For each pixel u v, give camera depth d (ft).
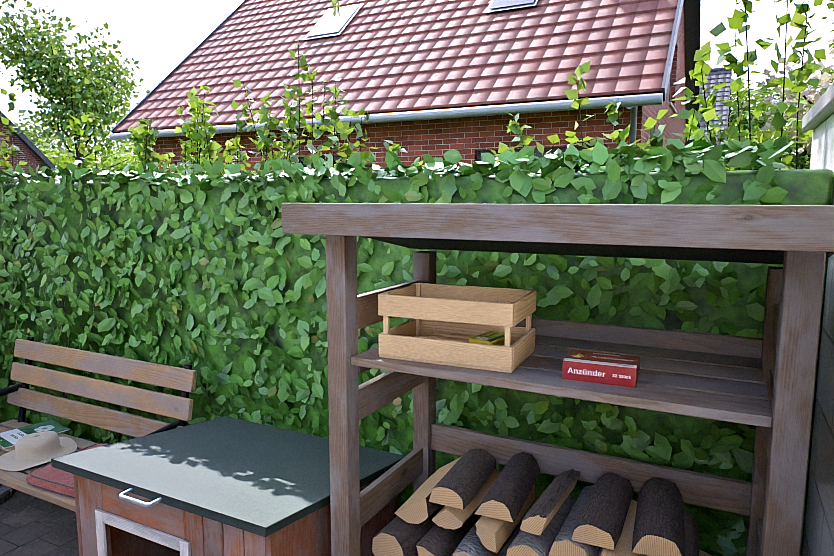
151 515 5.903
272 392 8.514
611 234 3.714
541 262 6.625
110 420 8.836
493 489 5.469
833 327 4.964
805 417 3.656
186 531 5.692
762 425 3.827
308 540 5.691
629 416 6.377
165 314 9.346
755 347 5.222
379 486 5.967
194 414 9.446
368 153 11.402
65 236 10.175
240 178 8.298
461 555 5.315
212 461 6.540
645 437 6.163
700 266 5.788
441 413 7.338
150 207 9.373
